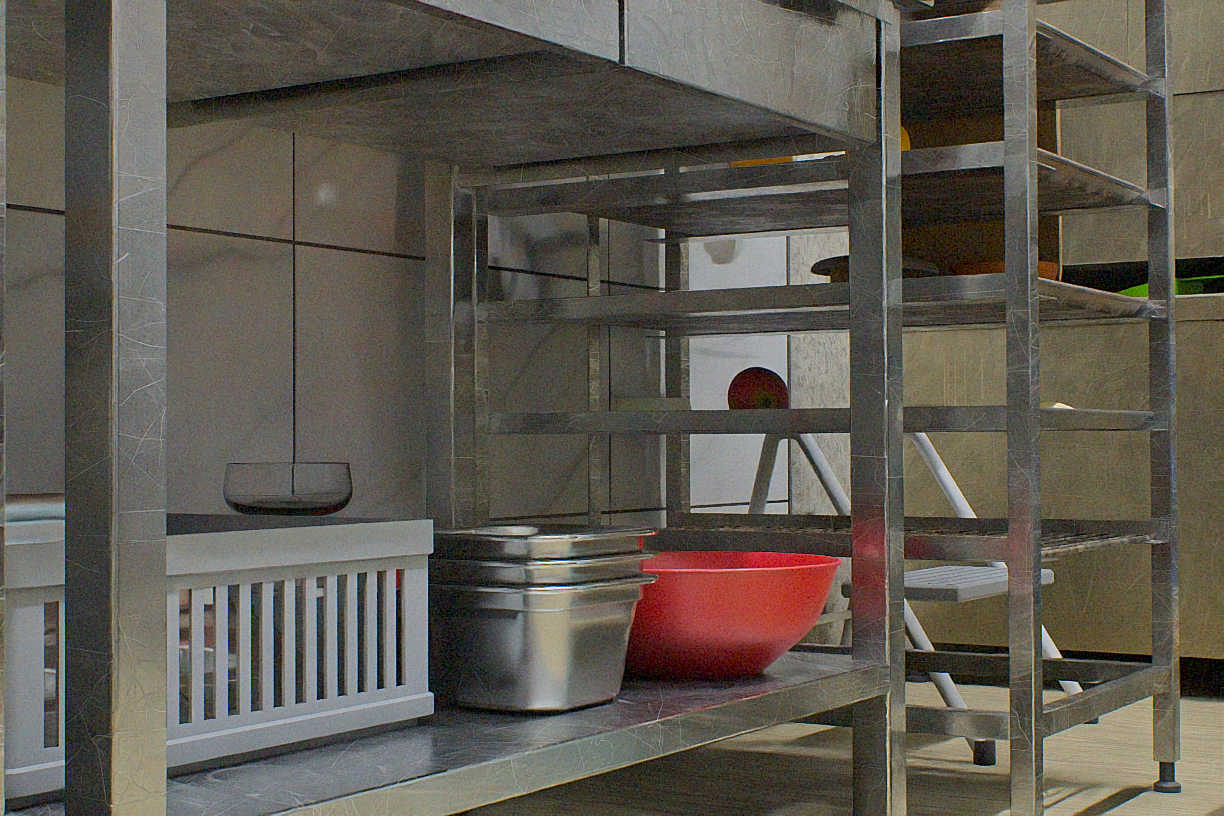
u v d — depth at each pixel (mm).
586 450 2386
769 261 2815
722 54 1492
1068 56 1947
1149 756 2391
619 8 1375
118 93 954
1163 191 2153
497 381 2227
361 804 1105
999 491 3052
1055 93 2132
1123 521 2173
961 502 2771
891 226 1755
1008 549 1774
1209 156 2915
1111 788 2173
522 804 2095
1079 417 1933
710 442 2656
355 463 2008
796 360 2869
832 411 1903
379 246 2048
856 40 1704
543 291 2311
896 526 1754
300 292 1939
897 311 1763
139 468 961
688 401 2128
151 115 972
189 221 1807
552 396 2324
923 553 1847
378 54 1391
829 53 1656
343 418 1993
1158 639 2151
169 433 1782
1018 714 1766
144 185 967
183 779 1148
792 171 1932
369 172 2036
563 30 1302
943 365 3108
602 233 2426
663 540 2009
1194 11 2926
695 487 2618
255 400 1880
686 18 1445
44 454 1656
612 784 2215
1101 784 2198
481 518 2121
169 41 1342
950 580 2470
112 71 953
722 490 2683
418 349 2102
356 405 2011
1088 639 2968
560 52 1320
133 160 961
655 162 1871
